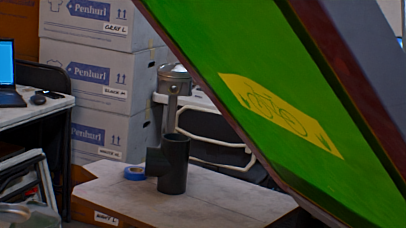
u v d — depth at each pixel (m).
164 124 4.308
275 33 0.561
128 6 3.298
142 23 3.392
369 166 0.638
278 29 0.548
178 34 0.850
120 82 3.406
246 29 0.614
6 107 3.015
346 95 0.540
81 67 3.470
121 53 3.372
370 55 0.477
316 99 0.609
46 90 3.368
